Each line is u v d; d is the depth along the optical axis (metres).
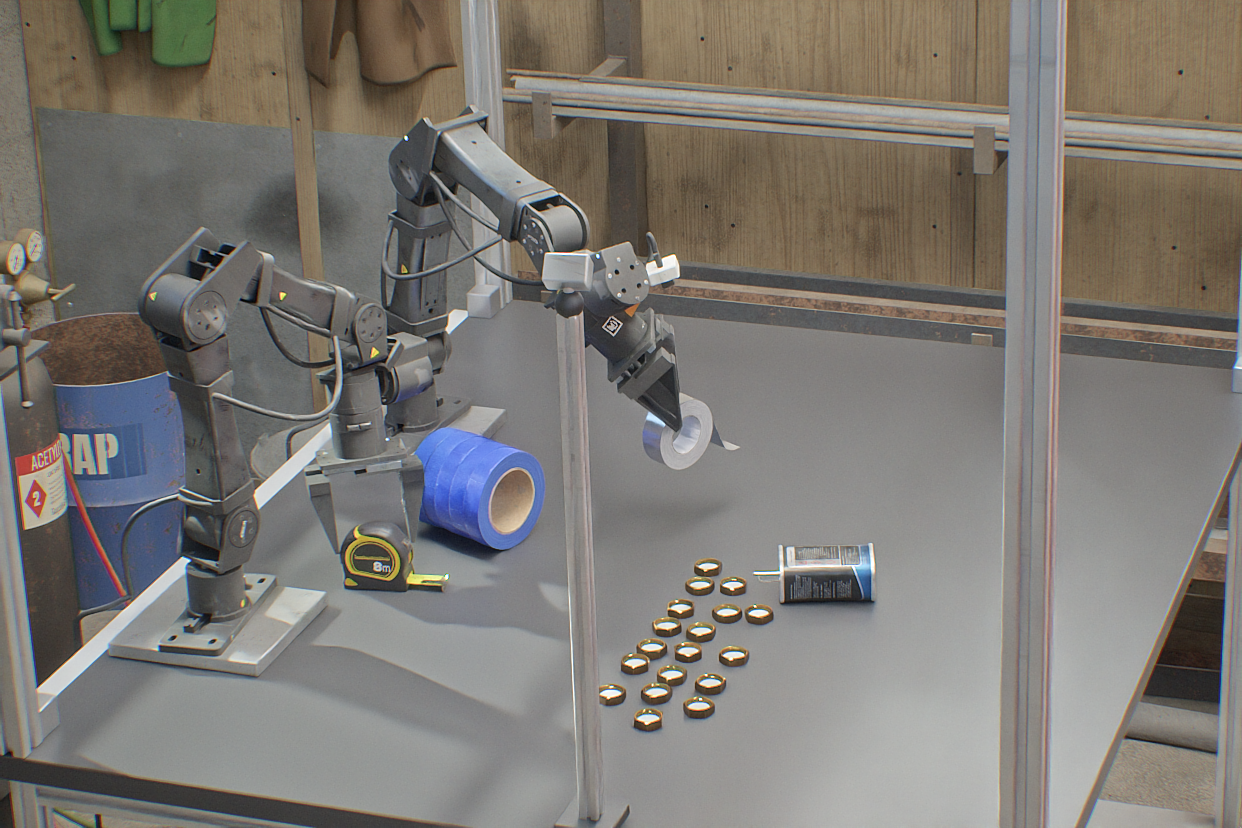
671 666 3.420
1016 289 2.717
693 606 3.553
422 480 3.630
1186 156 5.093
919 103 4.935
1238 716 4.330
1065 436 3.992
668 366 3.638
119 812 3.291
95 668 3.480
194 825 3.264
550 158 5.488
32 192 5.857
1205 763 5.031
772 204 5.377
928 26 5.158
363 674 3.447
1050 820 3.114
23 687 3.273
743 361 4.260
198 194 5.760
